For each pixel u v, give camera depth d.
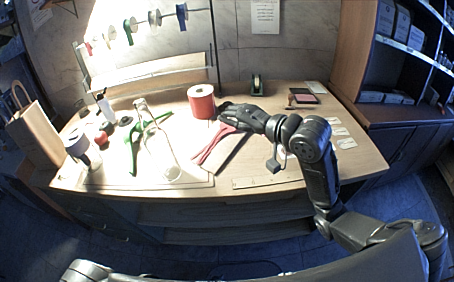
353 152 0.459
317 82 0.836
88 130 0.706
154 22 0.536
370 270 0.063
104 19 0.592
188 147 0.551
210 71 0.855
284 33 0.702
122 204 0.662
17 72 0.519
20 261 0.630
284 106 0.657
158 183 0.454
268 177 0.436
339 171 0.418
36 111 0.401
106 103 0.642
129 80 0.669
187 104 0.755
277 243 1.029
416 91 0.607
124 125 0.680
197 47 0.760
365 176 0.397
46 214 1.184
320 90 0.766
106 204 0.563
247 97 0.752
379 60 0.704
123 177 0.477
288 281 0.076
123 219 0.674
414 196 0.936
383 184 1.058
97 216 0.648
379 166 0.399
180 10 0.515
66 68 0.734
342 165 0.431
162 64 0.665
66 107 0.937
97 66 0.771
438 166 0.949
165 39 0.720
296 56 0.783
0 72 0.368
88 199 0.502
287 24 0.667
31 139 0.392
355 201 1.131
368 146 0.467
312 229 0.936
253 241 0.975
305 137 0.251
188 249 1.057
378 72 0.764
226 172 0.466
